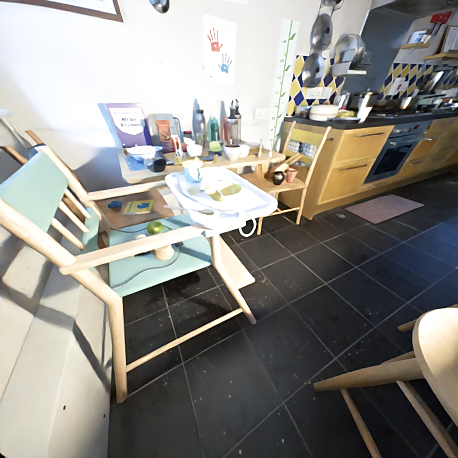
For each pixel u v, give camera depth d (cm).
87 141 114.4
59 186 50.7
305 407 73.0
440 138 202.2
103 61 99.4
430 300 111.0
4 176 79.2
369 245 149.8
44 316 67.0
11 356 56.3
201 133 124.6
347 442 67.2
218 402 73.5
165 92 117.5
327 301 108.4
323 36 137.5
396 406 74.6
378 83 193.5
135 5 94.6
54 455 45.9
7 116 84.4
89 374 66.3
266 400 74.1
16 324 60.5
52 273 82.2
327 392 76.5
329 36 140.1
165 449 65.3
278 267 129.4
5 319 57.8
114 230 76.1
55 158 54.9
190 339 90.9
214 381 78.3
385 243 152.2
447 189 242.2
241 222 51.9
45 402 49.8
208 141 144.4
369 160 165.3
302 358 85.2
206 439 66.8
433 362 33.6
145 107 117.3
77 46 93.6
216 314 101.2
